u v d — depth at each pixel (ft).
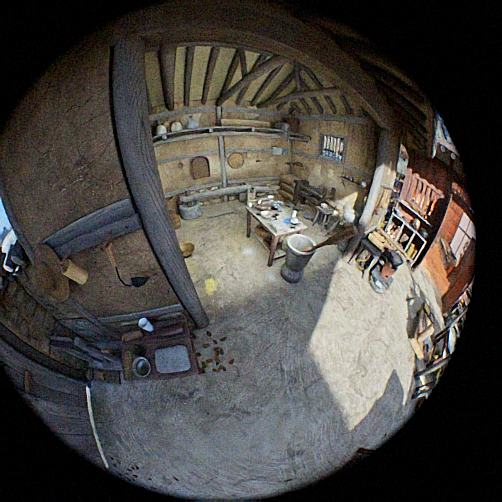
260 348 3.929
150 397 2.516
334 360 2.955
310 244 5.145
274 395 2.605
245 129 7.912
